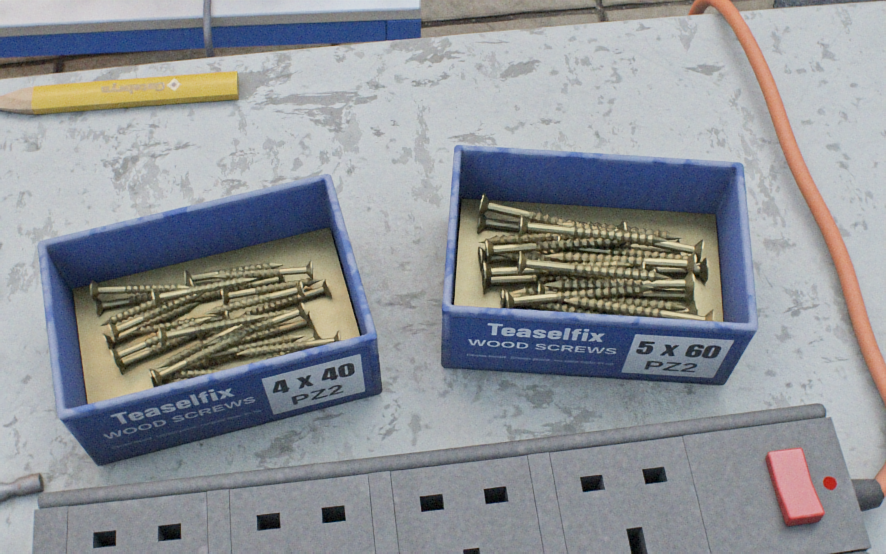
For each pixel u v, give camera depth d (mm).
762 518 359
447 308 383
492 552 353
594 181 430
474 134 484
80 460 405
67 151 478
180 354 401
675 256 425
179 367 396
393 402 418
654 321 381
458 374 424
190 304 418
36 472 402
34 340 431
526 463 368
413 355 428
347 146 480
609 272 409
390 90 497
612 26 518
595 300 410
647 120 489
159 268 428
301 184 410
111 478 402
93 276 422
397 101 493
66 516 357
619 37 514
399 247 454
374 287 444
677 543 354
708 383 421
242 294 416
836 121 490
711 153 480
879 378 414
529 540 355
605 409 417
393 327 435
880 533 392
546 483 365
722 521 358
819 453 370
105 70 502
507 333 394
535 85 499
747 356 429
